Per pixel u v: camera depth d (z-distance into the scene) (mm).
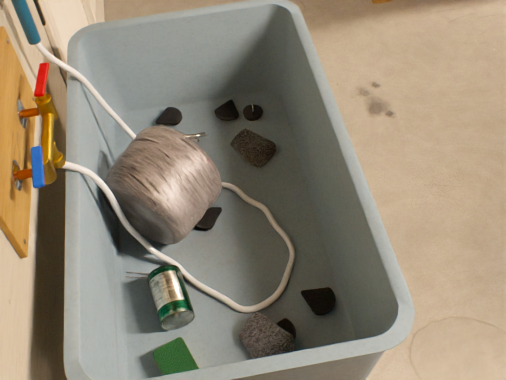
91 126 1319
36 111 1101
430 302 1867
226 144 1503
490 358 1749
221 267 1287
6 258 937
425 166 2197
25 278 1013
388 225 2049
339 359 884
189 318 1188
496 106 2362
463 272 1924
